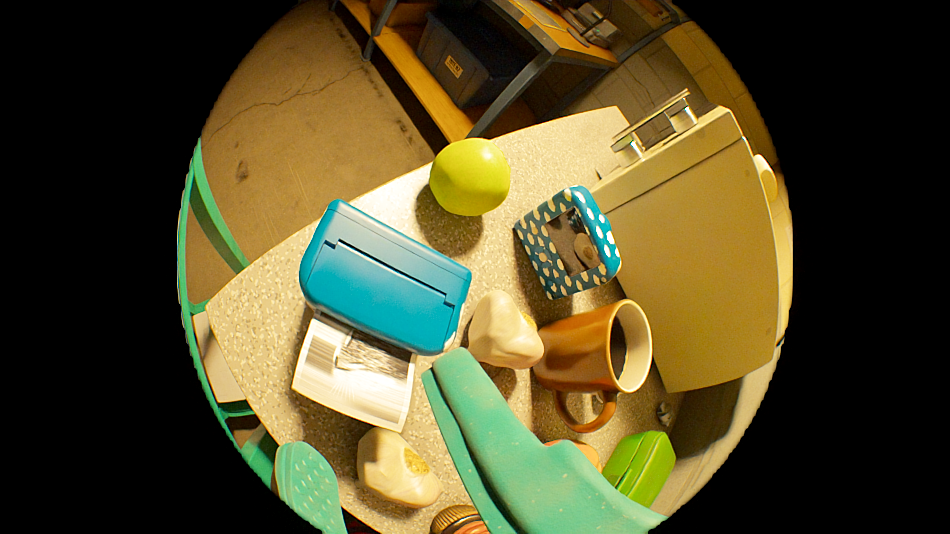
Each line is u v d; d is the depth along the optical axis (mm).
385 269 135
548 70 1439
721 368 277
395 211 244
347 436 167
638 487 208
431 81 1300
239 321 145
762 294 196
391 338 129
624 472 242
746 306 223
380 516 147
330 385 106
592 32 872
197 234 639
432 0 1312
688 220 256
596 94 1337
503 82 1254
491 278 276
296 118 1053
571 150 422
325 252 120
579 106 1448
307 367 103
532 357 211
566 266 269
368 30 1189
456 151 226
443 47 1143
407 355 139
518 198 325
